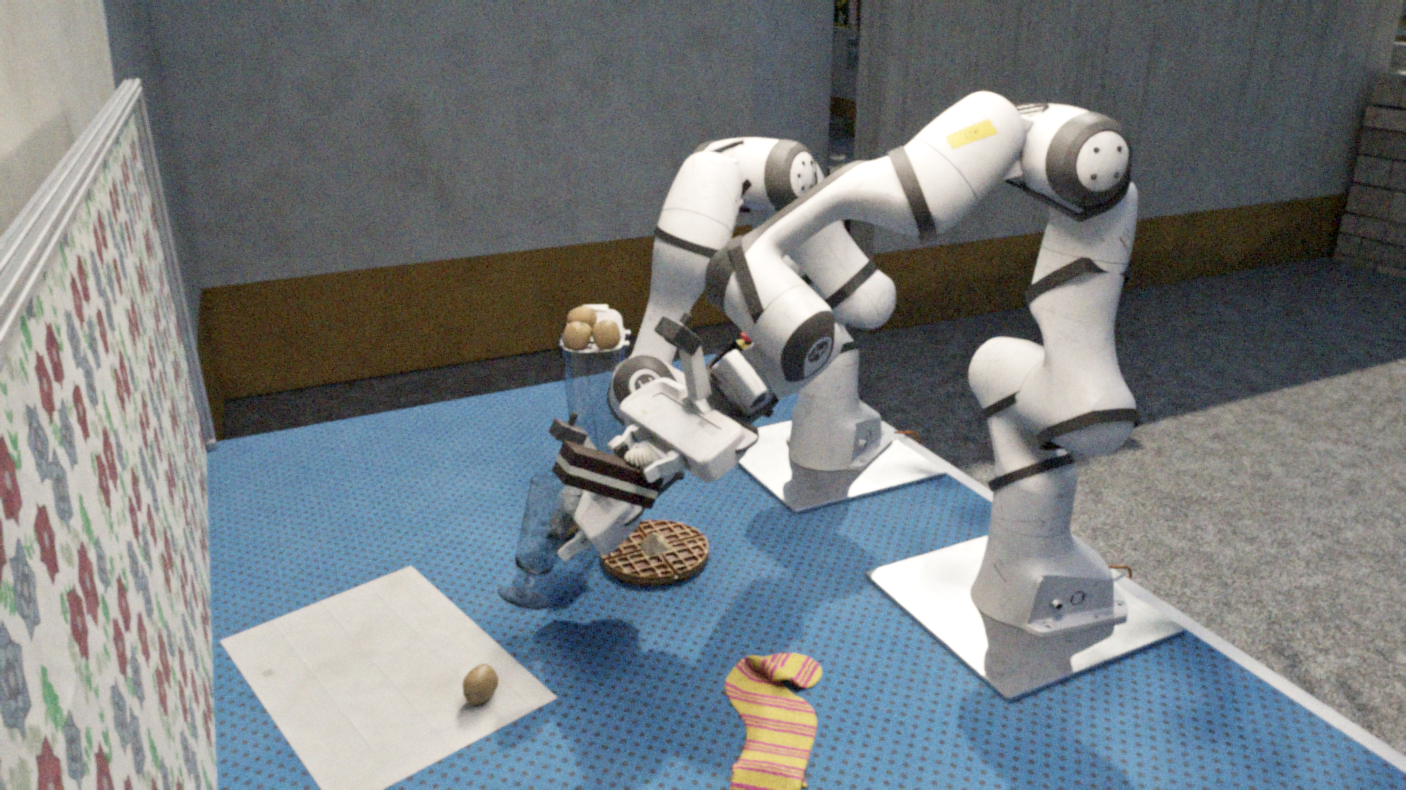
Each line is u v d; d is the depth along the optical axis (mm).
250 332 4342
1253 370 4673
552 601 1487
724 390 1221
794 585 1523
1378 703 2512
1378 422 4116
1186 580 3047
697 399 1210
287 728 1233
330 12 4033
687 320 1177
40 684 517
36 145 1441
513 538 1656
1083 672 1320
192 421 1776
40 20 1625
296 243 4294
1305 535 3284
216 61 3923
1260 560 3146
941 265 5226
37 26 1591
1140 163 5574
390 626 1430
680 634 1411
